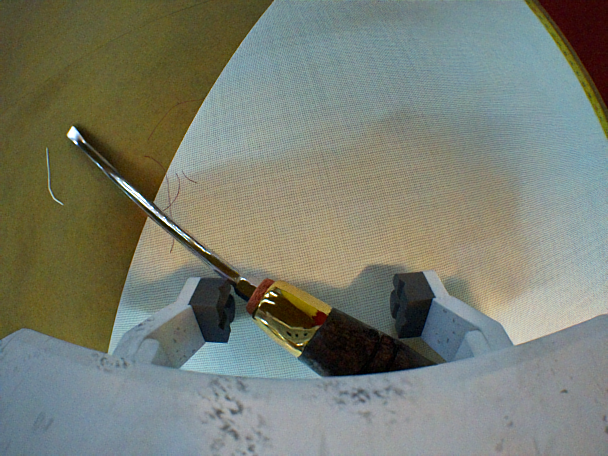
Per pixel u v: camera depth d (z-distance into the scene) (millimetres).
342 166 115
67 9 160
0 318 110
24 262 116
